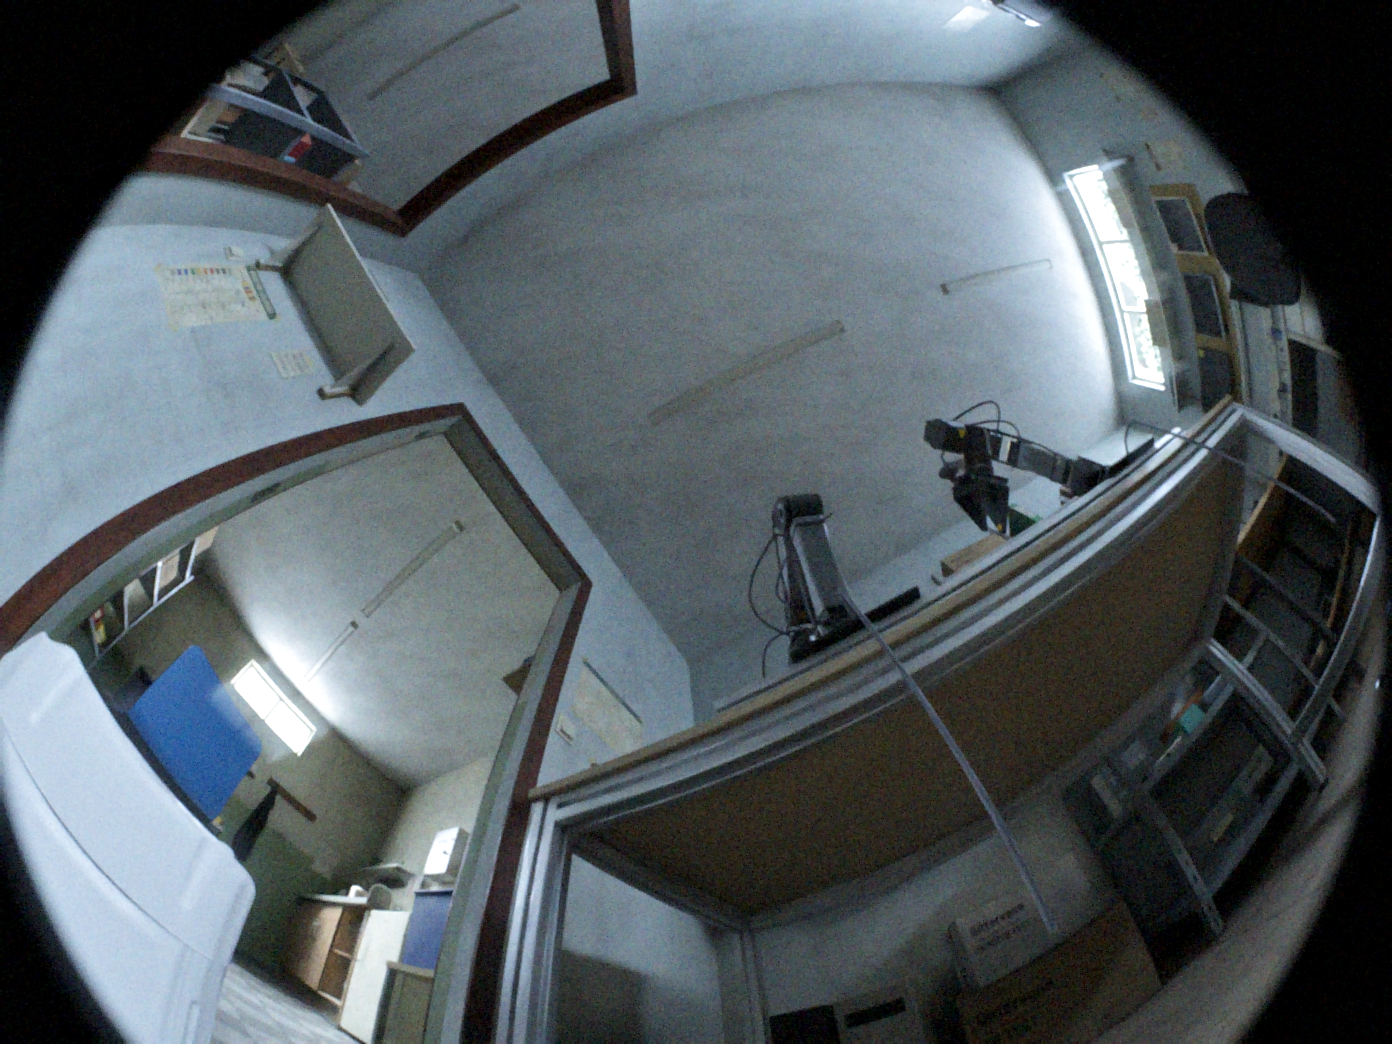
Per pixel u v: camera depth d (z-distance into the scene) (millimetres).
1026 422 2027
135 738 356
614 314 1754
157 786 85
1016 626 376
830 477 2256
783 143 1196
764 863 688
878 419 2076
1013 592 384
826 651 494
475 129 981
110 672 872
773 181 1350
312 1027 563
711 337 1844
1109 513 344
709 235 1541
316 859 2271
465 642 2709
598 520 2332
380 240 994
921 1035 455
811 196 1390
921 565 2343
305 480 752
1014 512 1637
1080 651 473
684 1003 909
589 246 1539
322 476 1991
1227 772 427
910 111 905
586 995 673
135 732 356
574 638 1564
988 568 436
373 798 3256
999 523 610
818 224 1487
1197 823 448
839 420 2084
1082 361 1721
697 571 2529
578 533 2151
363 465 2007
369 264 1053
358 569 2359
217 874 104
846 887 783
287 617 2503
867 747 522
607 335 1810
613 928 906
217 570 2185
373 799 3249
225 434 431
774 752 451
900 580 2356
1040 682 497
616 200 1402
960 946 644
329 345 769
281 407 596
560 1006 595
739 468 2218
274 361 569
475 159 895
